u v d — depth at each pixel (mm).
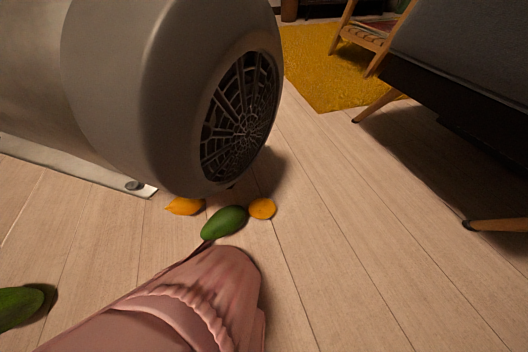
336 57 699
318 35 862
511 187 331
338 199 316
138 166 65
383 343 199
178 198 261
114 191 328
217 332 98
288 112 489
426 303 222
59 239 273
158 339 84
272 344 199
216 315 109
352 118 470
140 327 87
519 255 257
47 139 77
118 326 85
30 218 295
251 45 72
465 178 345
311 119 468
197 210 281
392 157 380
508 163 356
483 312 216
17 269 247
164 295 114
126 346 76
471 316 214
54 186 335
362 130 438
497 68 159
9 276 242
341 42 803
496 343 199
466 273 243
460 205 308
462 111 213
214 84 62
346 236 275
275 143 409
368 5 1355
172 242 270
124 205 309
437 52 197
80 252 261
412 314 215
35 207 307
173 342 86
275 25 87
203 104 62
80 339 76
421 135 426
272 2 1176
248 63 118
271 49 94
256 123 169
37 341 201
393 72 277
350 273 243
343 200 315
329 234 277
